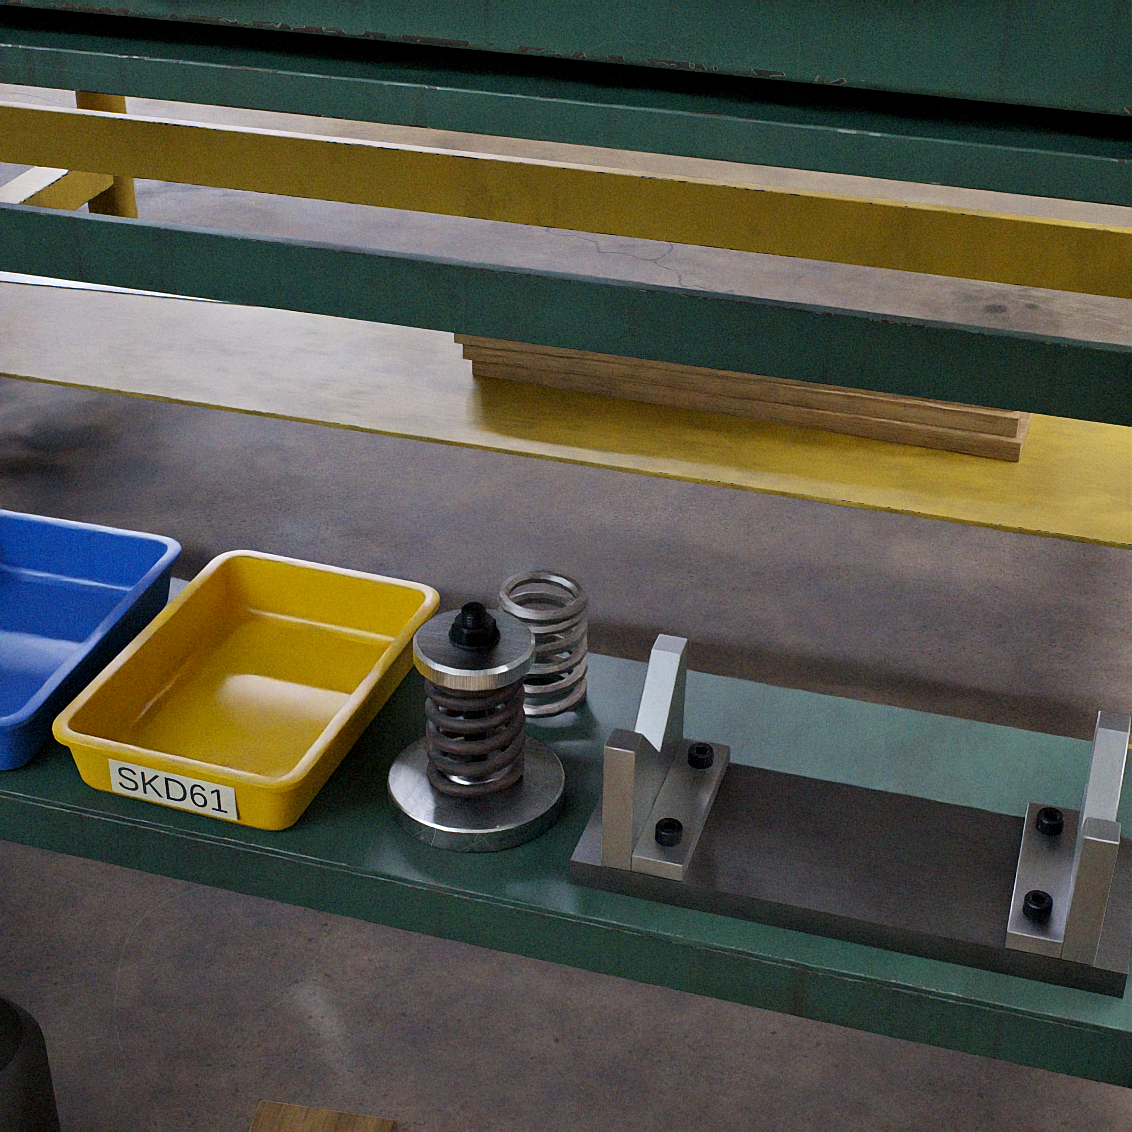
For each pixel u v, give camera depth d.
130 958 1.112
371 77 0.504
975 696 1.353
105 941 1.125
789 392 1.339
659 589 1.473
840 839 0.931
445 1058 1.047
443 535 1.541
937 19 0.450
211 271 1.075
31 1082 0.896
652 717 0.937
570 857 0.941
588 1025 1.070
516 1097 1.023
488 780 0.957
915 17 0.451
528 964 1.112
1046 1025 0.854
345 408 1.366
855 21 0.456
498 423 1.348
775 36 0.464
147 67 0.521
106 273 1.097
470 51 0.526
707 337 1.005
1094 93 0.448
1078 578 1.494
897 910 0.887
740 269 2.034
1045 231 1.097
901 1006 0.873
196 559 1.504
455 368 1.426
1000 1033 0.864
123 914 1.145
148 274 1.089
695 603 1.456
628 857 0.904
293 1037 1.060
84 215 1.088
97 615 1.119
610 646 1.403
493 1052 1.052
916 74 0.458
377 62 0.516
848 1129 1.006
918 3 0.450
